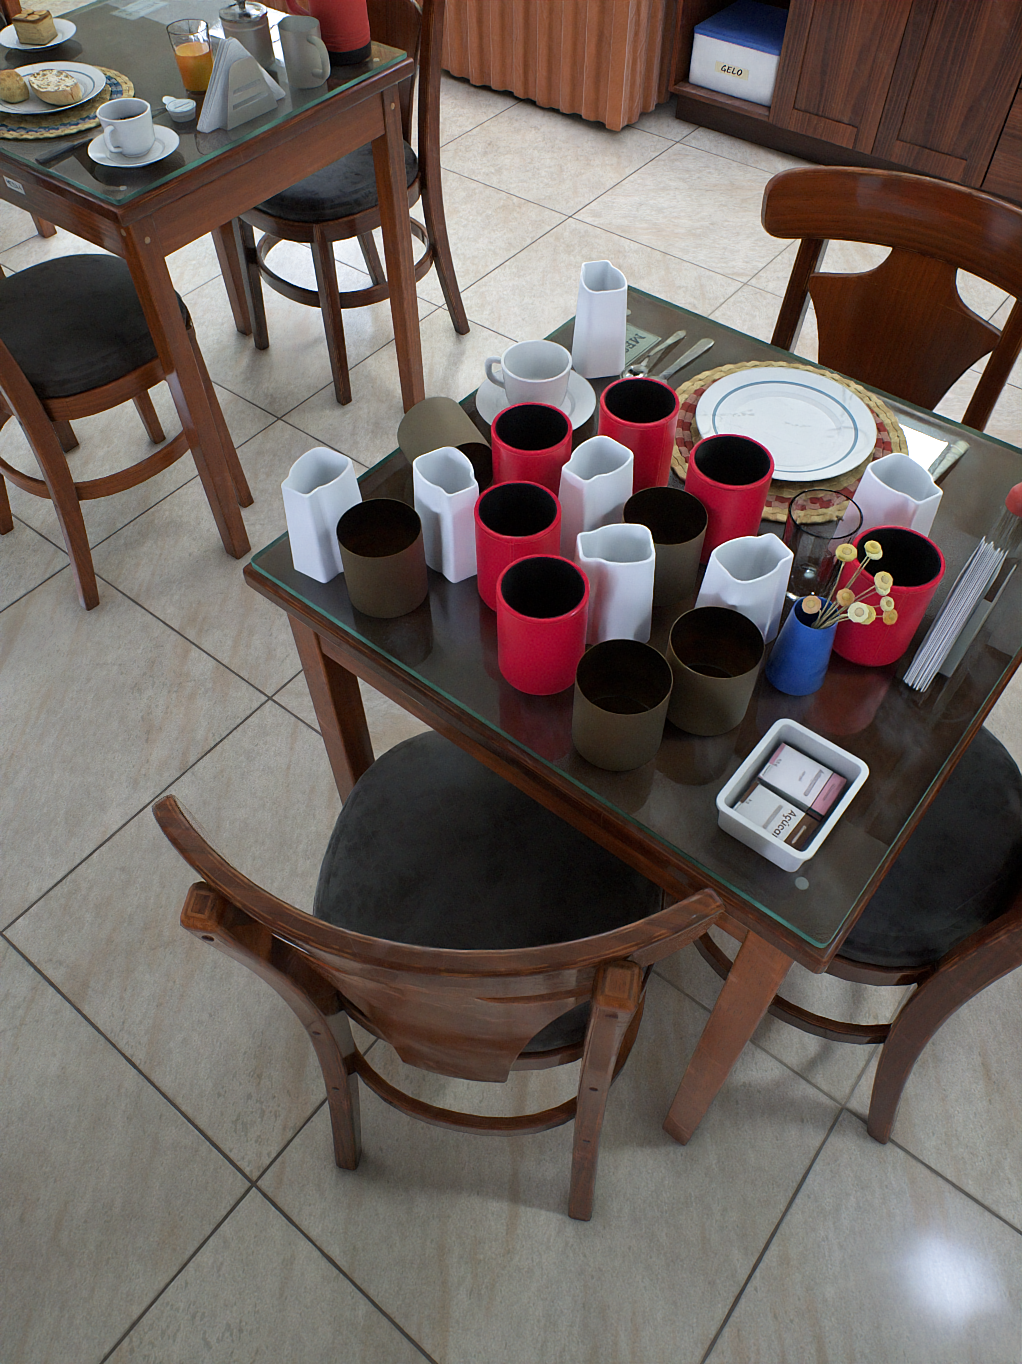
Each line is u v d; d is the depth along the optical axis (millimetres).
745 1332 1273
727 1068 1101
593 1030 792
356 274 2792
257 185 1689
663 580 946
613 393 1021
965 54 2660
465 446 1100
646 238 2893
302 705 1884
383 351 2569
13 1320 1289
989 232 1288
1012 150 2728
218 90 1578
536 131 3312
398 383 2486
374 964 670
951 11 2618
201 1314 1291
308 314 2675
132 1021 1523
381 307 2691
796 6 2838
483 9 3300
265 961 826
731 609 861
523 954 668
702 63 3181
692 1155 1400
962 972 1030
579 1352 1262
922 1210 1355
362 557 905
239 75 1576
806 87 2970
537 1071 1472
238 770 1797
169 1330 1280
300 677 1925
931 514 926
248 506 2219
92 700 1896
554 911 1098
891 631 882
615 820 845
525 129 3322
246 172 1658
